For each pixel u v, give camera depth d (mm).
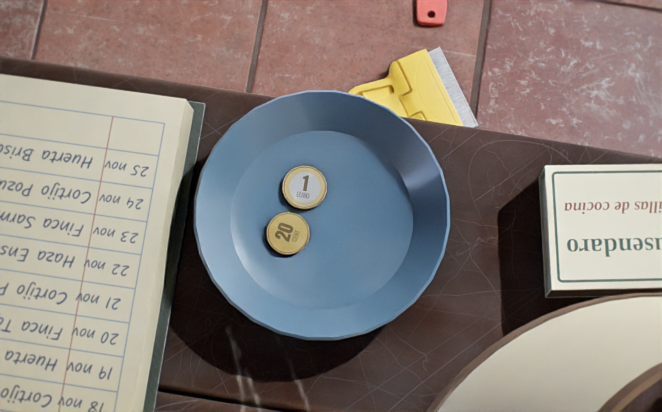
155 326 733
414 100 1574
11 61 774
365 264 743
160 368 730
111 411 707
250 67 1605
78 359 713
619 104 1598
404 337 739
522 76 1604
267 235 744
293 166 756
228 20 1616
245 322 740
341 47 1610
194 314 740
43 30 1611
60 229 730
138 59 1603
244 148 750
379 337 739
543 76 1605
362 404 730
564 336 479
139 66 1601
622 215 734
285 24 1616
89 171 738
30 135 743
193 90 771
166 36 1610
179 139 745
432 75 1583
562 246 730
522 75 1605
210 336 737
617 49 1615
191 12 1618
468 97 1597
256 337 738
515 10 1625
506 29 1619
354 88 1582
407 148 749
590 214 734
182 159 753
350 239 746
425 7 1616
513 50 1612
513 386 461
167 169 739
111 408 707
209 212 738
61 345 715
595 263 728
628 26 1622
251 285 734
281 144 757
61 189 736
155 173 738
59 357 713
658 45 1617
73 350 714
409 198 750
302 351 736
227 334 738
